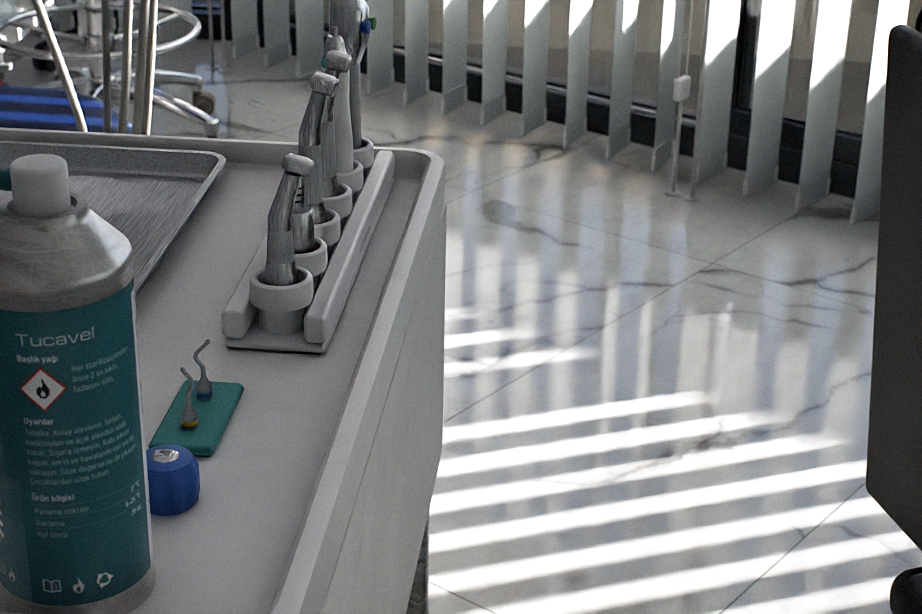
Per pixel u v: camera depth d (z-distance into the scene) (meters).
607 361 2.796
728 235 3.330
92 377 0.614
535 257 3.208
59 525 0.634
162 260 0.998
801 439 2.559
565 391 2.693
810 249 3.269
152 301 0.944
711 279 3.124
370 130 3.900
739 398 2.681
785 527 2.324
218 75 4.290
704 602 2.153
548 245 3.265
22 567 0.646
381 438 0.869
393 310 0.900
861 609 2.145
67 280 0.594
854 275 3.153
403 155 1.136
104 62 1.805
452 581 2.188
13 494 0.632
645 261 3.199
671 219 3.405
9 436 0.621
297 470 0.772
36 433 0.617
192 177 1.128
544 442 2.536
